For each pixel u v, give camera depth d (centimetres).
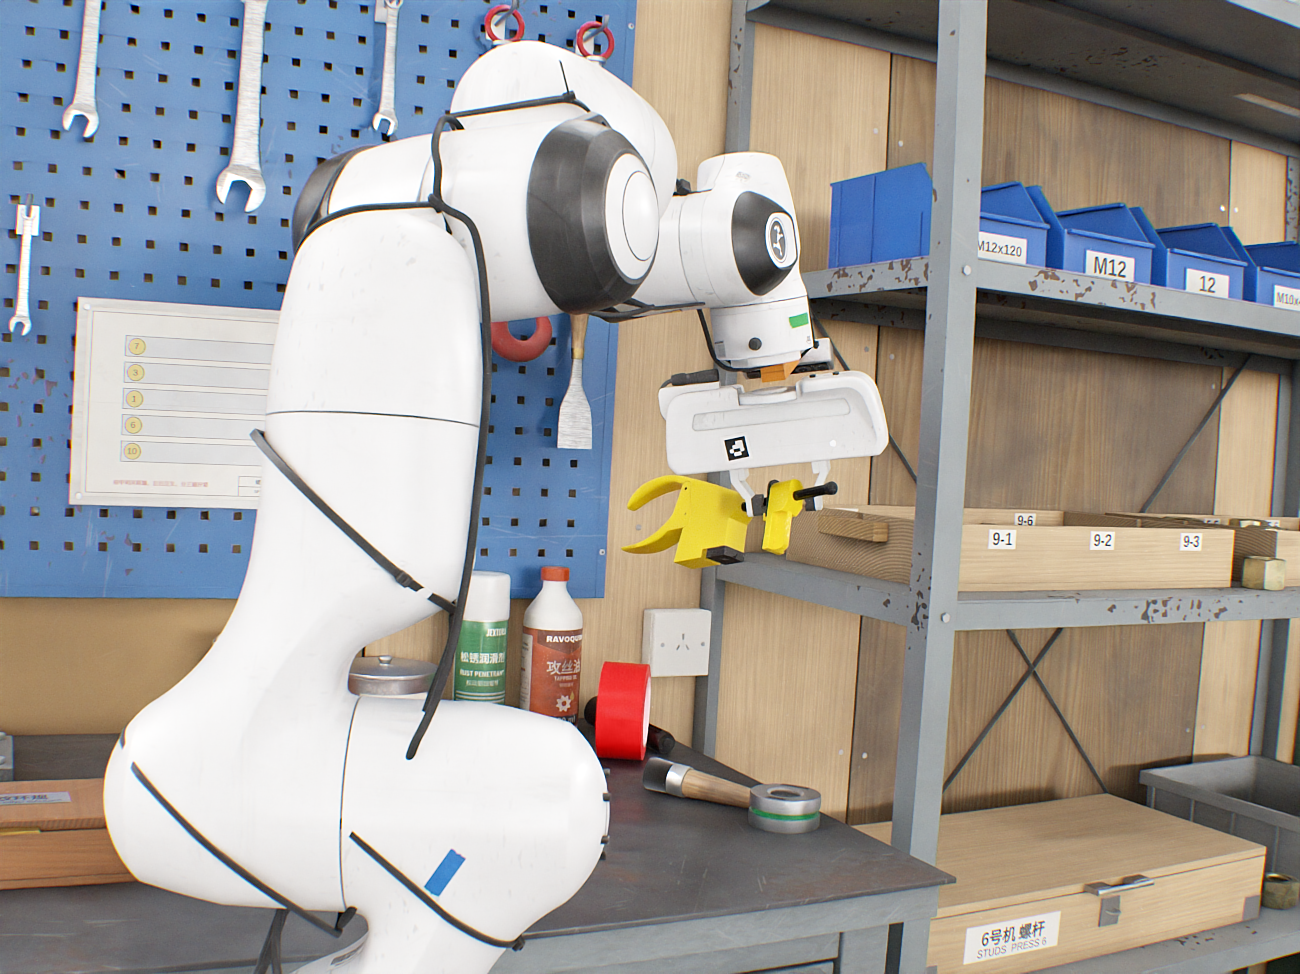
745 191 110.1
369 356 63.9
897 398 197.2
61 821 100.8
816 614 193.5
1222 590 166.6
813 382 119.4
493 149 71.8
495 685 161.0
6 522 143.1
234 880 63.4
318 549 63.5
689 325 181.3
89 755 140.7
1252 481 233.7
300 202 76.1
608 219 70.3
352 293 64.3
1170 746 228.8
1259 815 194.4
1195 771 222.0
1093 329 208.5
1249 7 157.0
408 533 64.3
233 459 153.6
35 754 139.0
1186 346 222.5
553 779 65.2
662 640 178.7
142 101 146.3
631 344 177.7
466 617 160.0
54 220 143.1
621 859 119.4
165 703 65.4
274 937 65.3
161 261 148.7
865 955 119.5
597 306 73.7
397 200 72.4
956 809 207.9
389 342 64.2
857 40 189.1
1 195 140.3
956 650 205.4
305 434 64.1
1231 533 170.7
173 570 151.7
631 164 72.2
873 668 198.7
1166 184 219.4
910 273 144.4
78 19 142.3
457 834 63.4
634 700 151.9
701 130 180.1
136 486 148.9
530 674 163.9
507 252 71.1
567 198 69.4
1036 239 153.1
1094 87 209.8
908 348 197.5
